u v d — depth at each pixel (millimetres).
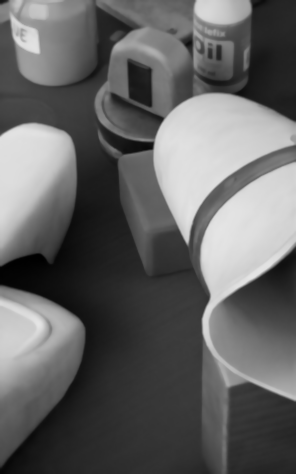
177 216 785
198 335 912
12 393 797
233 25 1050
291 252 834
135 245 978
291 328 738
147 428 856
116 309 932
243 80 1100
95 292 944
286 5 1198
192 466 833
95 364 896
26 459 841
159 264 941
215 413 759
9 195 891
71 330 848
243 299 750
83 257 971
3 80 1128
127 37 1004
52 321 848
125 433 853
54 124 1083
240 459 766
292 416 748
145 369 892
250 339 695
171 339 911
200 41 1071
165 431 854
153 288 945
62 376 851
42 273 959
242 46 1071
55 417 864
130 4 1184
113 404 871
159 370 891
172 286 946
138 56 990
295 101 1097
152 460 837
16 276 957
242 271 587
